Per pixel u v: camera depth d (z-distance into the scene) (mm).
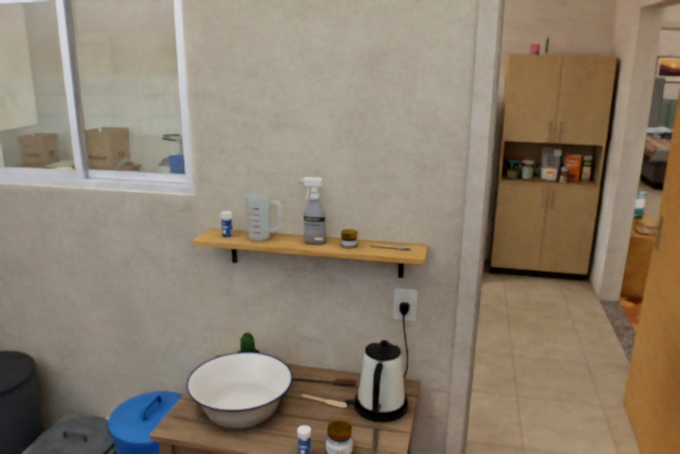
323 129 1883
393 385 1811
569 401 3032
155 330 2289
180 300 2217
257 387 1993
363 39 1768
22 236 2306
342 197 1939
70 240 2254
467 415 2191
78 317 2364
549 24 4437
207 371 1938
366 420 1831
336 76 1821
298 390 1994
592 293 4409
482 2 1647
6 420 2205
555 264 4611
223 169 2008
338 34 1780
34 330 2446
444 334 2004
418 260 1785
